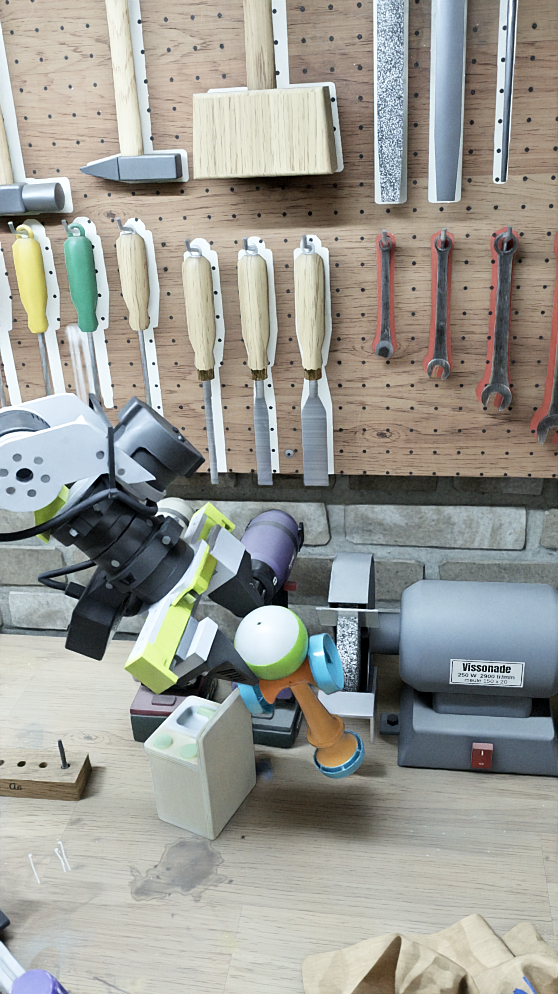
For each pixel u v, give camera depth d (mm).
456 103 738
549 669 822
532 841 803
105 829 845
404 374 881
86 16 778
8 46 800
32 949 729
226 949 720
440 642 836
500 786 867
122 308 898
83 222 864
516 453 900
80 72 801
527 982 605
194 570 647
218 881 783
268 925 739
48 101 817
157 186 837
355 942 719
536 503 971
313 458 913
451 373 873
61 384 948
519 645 824
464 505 984
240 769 846
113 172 811
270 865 796
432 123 772
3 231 881
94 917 755
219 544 703
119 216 856
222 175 752
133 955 720
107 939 735
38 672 1080
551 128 759
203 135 739
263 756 925
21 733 979
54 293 902
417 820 834
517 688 841
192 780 799
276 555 876
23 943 735
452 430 900
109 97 807
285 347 889
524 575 1010
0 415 614
